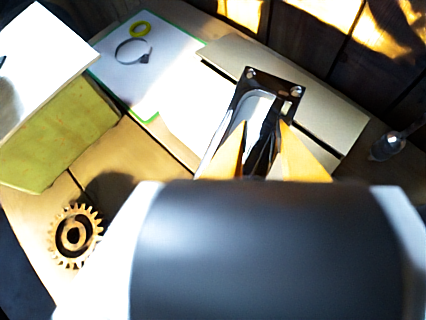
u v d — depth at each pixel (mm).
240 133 167
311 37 416
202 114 306
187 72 325
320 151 264
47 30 313
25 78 278
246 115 219
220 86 309
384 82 370
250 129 217
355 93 435
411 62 308
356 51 368
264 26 479
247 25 512
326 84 442
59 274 346
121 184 396
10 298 1094
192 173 413
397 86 356
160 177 396
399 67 330
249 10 473
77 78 304
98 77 486
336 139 270
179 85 323
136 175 400
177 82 325
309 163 124
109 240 67
